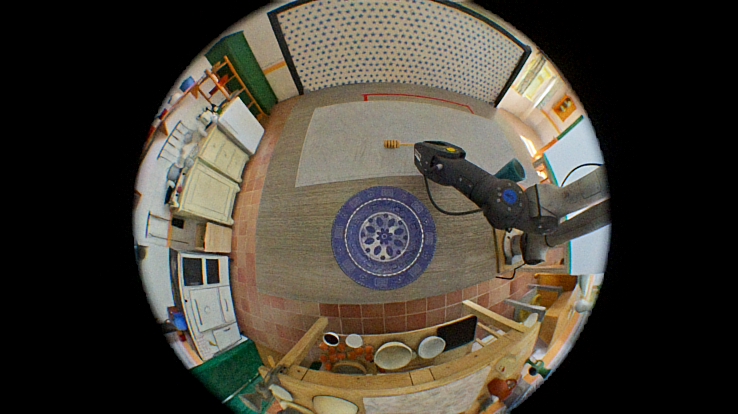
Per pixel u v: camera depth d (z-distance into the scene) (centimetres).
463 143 40.3
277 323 94.4
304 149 40.3
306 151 40.0
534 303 67.7
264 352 80.7
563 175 31.6
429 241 30.3
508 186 13.7
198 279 51.8
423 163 28.8
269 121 167.4
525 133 166.3
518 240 24.8
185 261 41.6
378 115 43.7
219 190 95.8
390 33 23.3
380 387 27.4
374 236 32.2
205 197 75.7
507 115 179.1
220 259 88.4
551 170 43.2
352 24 18.0
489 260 30.2
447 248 31.7
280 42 17.2
